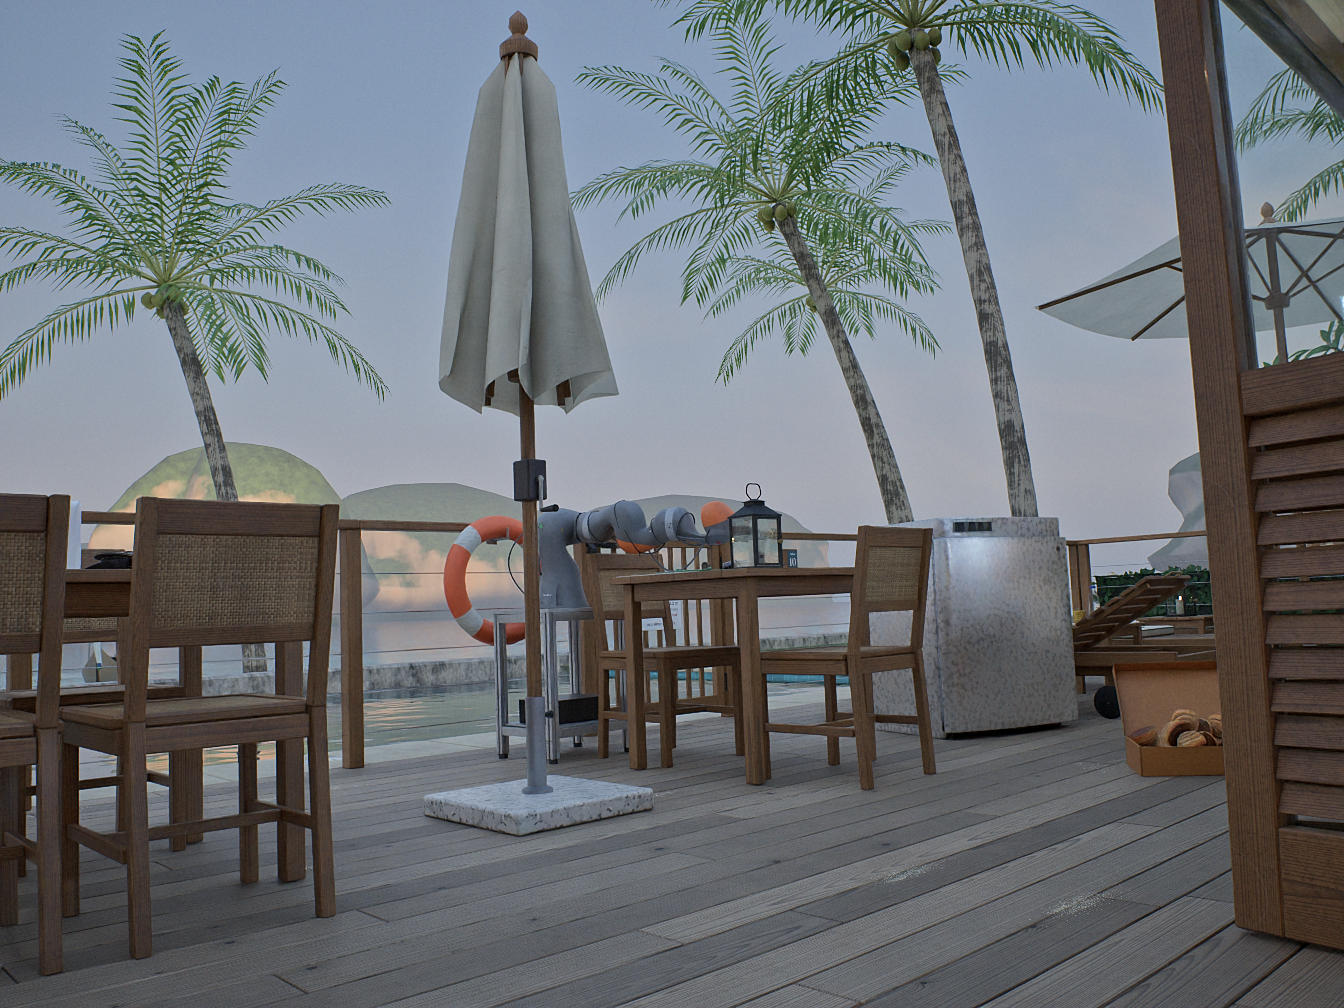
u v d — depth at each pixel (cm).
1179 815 293.1
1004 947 190.0
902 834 286.8
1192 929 194.1
